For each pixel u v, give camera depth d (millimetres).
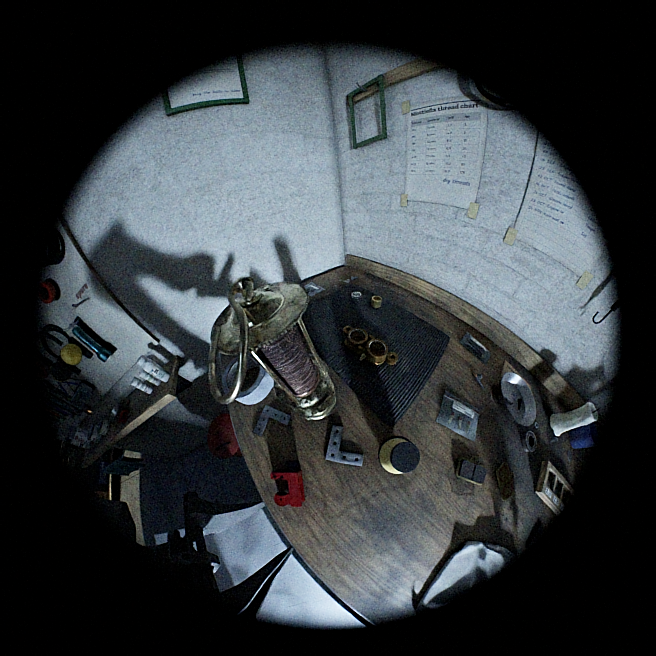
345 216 494
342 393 242
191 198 180
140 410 210
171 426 481
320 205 426
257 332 63
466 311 300
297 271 565
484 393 177
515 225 95
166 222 171
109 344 148
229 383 233
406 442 127
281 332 62
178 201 161
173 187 127
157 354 321
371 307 397
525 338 165
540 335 123
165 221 168
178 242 228
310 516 104
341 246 617
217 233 293
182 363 419
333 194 417
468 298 290
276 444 186
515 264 137
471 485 82
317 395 147
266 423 210
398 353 280
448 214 214
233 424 209
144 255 170
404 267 433
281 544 77
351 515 102
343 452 169
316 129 193
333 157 300
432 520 68
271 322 67
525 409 107
